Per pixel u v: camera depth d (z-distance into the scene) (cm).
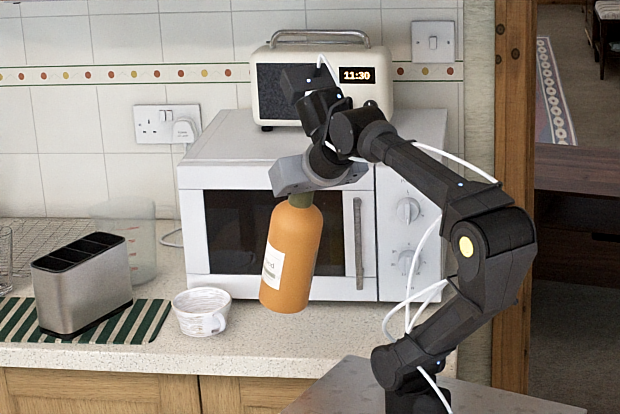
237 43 231.5
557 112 627.6
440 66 226.9
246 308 204.7
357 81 204.9
